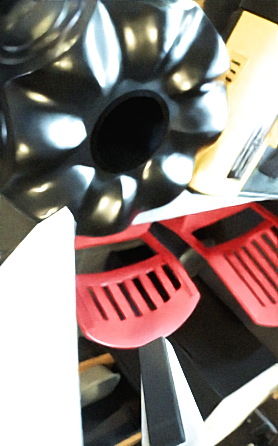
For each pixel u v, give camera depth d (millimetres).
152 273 2006
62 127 280
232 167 473
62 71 247
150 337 1064
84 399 2370
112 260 2057
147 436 81
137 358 1938
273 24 390
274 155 548
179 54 302
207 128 365
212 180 471
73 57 243
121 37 264
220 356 1698
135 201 385
